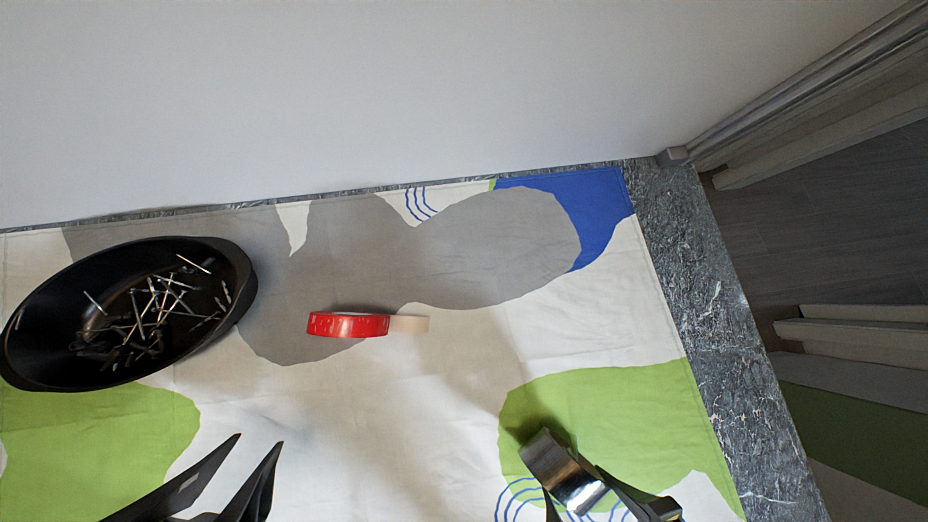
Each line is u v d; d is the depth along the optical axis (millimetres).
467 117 300
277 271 416
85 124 244
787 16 224
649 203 442
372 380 390
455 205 436
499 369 397
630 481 377
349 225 429
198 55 196
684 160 435
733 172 1180
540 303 414
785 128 951
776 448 387
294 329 403
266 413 385
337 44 200
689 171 452
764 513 373
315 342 401
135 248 361
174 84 216
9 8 156
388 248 424
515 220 434
